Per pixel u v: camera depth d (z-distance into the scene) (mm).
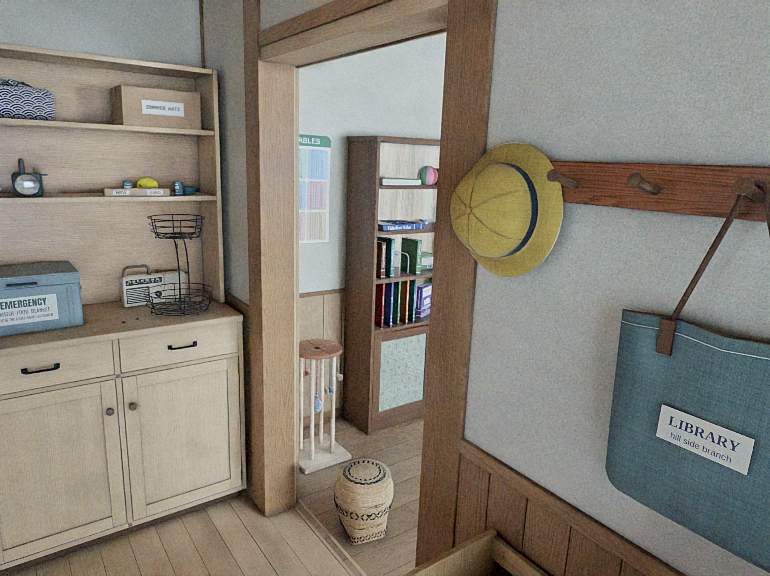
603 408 969
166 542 2248
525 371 1109
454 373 1272
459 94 1164
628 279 905
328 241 3071
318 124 2892
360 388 3185
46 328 2036
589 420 996
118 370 2083
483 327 1195
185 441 2312
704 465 771
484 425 1225
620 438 880
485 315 1186
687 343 788
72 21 2171
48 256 2273
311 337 3143
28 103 1945
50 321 2040
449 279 1252
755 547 730
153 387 2183
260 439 2369
